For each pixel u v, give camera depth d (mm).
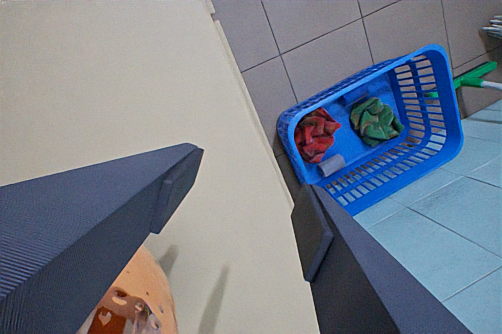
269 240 215
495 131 1121
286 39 1027
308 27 1035
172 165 62
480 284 651
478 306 613
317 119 1069
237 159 194
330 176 1188
